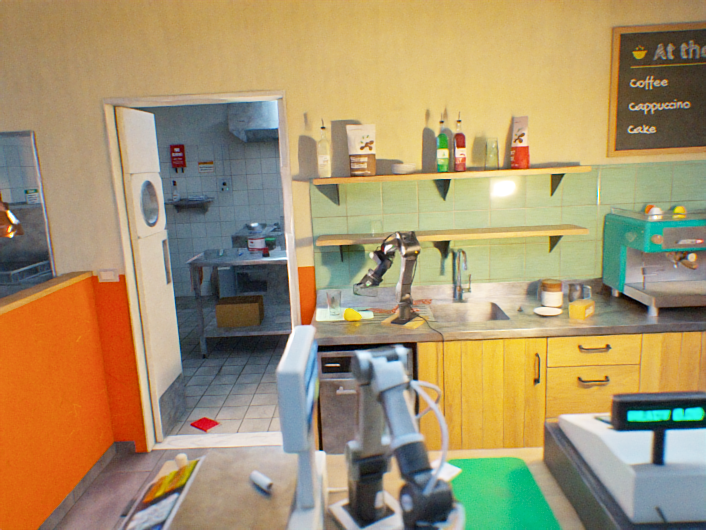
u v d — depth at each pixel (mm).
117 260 3060
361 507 1144
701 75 2811
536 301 2910
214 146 6857
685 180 2925
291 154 2936
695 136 2869
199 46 2837
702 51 2789
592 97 2860
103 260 3061
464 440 2593
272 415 3672
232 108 5843
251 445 3288
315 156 2936
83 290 2988
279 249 5122
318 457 1215
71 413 2817
